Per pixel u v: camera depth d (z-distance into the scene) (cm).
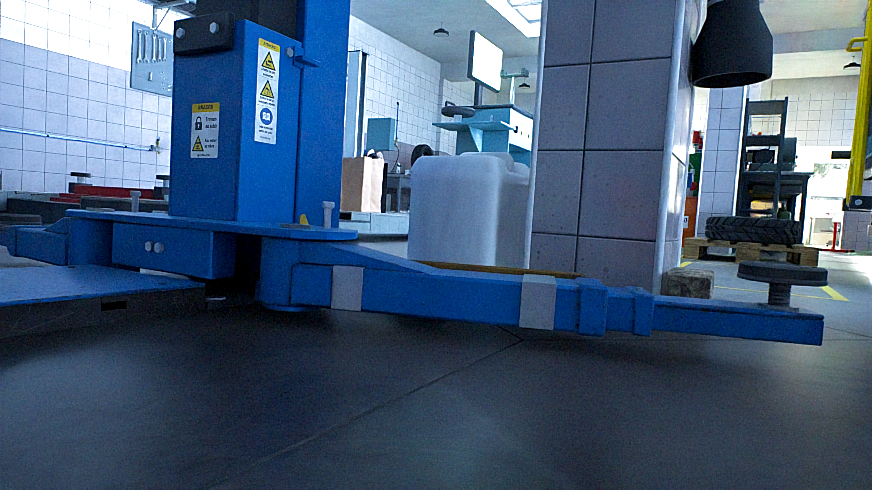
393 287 95.8
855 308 171.0
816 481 48.1
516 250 153.1
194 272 108.9
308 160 137.2
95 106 597.8
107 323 90.2
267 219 127.6
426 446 50.3
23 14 533.4
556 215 135.0
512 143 388.0
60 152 571.6
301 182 135.7
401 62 1089.0
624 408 64.1
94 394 58.1
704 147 544.4
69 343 76.8
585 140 131.3
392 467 45.7
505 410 61.0
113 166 619.7
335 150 145.6
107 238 128.4
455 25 965.4
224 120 121.6
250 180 122.4
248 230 101.4
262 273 102.0
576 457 49.9
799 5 792.5
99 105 601.3
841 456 53.9
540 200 136.9
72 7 570.2
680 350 96.6
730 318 87.9
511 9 929.4
